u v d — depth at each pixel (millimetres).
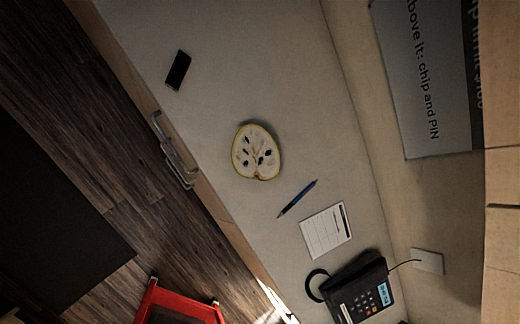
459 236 508
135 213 1057
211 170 433
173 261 1232
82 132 833
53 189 859
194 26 321
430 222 552
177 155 462
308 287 641
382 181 592
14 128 726
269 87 411
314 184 528
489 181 169
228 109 400
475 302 591
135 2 281
